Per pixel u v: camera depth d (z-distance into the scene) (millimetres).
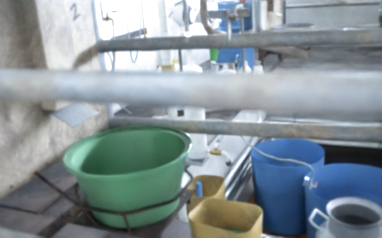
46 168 1157
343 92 307
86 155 1242
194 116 1881
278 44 1122
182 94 359
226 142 2549
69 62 1147
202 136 1921
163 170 1055
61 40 1112
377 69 3446
